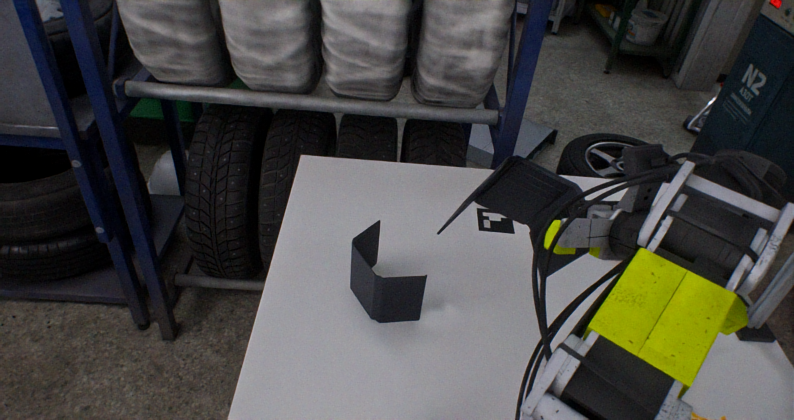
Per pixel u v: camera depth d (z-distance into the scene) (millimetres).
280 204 1539
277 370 807
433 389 805
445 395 799
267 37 1189
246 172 1560
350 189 1159
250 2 1139
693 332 344
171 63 1264
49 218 1614
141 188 1934
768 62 2244
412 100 3277
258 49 1214
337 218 1083
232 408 755
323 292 931
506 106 1286
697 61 3600
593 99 3495
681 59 3754
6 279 1768
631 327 350
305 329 869
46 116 1305
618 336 348
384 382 807
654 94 3630
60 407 1619
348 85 1315
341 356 835
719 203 433
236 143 1557
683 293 361
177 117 1982
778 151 2330
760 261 369
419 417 769
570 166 2555
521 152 2767
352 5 1141
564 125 3201
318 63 1428
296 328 869
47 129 1330
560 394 334
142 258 1586
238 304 1974
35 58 1182
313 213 1088
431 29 1182
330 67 1264
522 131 2931
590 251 560
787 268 862
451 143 1621
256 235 1905
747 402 835
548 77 3693
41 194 1587
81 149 1347
